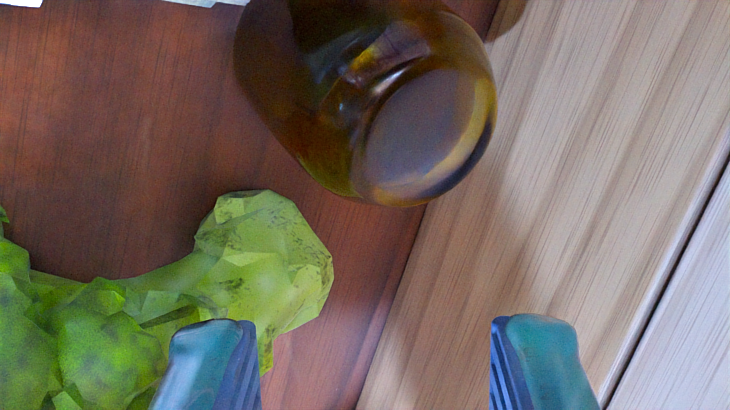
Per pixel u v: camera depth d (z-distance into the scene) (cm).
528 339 14.5
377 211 44.2
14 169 34.6
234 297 34.4
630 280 34.3
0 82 32.8
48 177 35.4
